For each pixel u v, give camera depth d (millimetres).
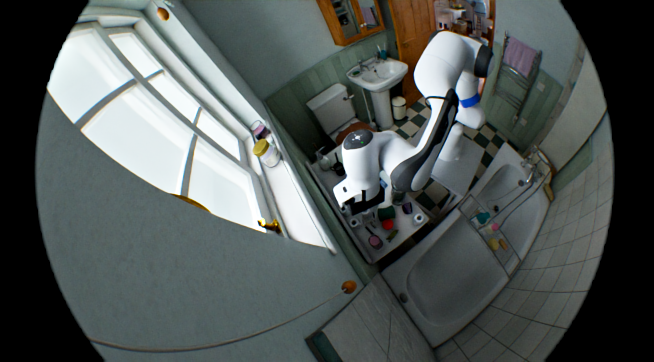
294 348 94
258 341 77
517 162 705
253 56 1040
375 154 353
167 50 315
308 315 152
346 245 524
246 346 65
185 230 98
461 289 779
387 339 225
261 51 1042
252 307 103
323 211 618
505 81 870
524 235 523
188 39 362
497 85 967
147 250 56
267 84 1269
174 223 91
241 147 709
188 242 94
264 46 1023
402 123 1976
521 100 781
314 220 457
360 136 353
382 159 373
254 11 776
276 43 1049
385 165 365
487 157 1297
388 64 1453
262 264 160
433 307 789
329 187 1009
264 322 99
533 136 797
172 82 390
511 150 765
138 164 155
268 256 181
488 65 219
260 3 745
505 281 441
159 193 90
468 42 231
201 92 516
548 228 317
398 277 799
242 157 656
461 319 479
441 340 458
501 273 510
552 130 381
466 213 1083
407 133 1878
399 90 2031
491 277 580
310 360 90
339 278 324
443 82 255
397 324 364
